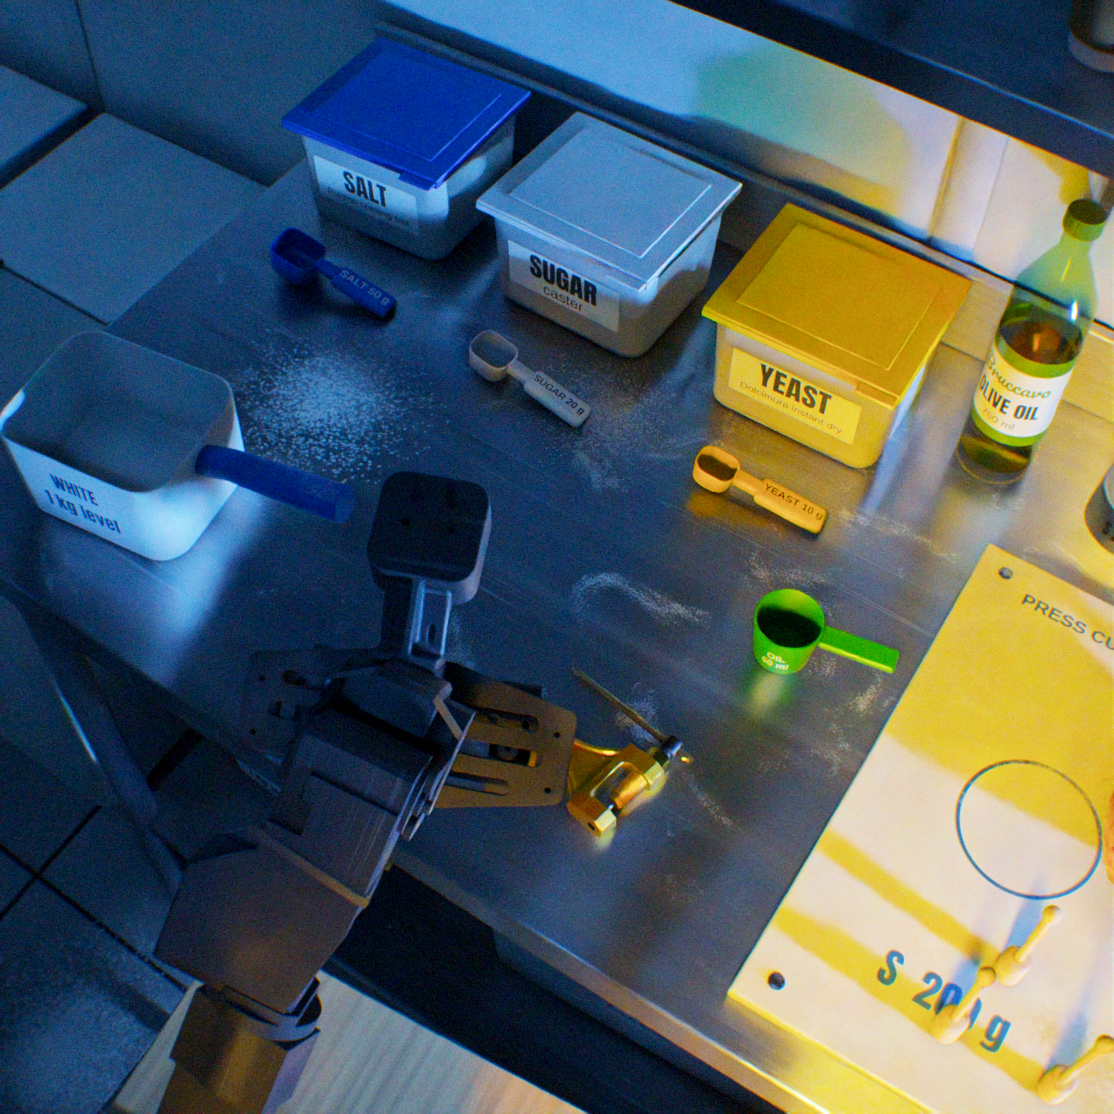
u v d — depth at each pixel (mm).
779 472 1212
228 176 1730
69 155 1756
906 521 1183
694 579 1145
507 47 1390
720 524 1178
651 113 1345
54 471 1098
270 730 626
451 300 1329
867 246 1210
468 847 1005
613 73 1336
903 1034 915
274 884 509
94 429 1225
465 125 1296
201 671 1087
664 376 1275
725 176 1261
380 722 554
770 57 1219
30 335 1881
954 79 805
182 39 1681
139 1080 1049
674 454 1222
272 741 626
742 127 1293
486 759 620
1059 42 822
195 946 515
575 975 981
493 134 1305
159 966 1855
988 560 1146
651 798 1030
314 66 1578
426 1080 1056
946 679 1078
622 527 1175
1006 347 1116
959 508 1192
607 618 1122
